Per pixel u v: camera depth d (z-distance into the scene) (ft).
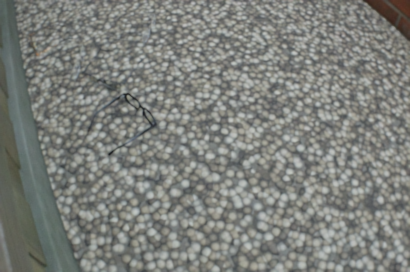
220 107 3.057
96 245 2.365
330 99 3.119
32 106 3.086
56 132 2.915
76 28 3.730
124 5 3.955
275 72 3.302
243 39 3.572
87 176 2.677
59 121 2.982
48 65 3.395
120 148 2.823
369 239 2.361
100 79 3.259
